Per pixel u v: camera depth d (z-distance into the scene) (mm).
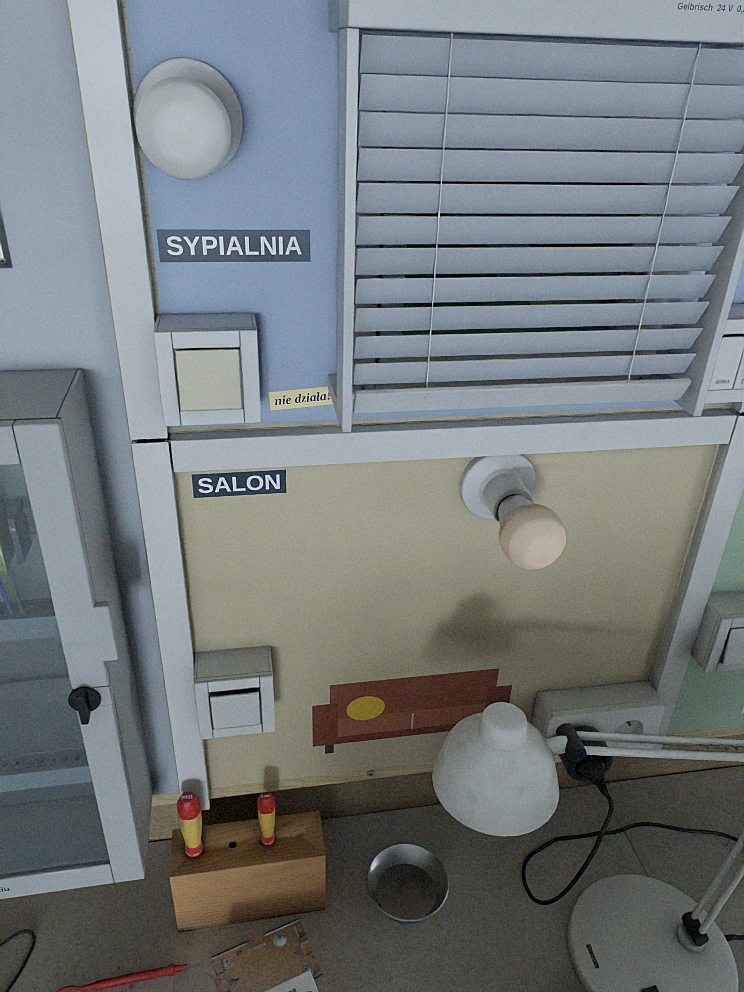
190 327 616
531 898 961
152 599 788
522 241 593
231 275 639
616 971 902
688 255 616
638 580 893
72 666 667
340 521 780
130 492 722
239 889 925
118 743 722
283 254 637
